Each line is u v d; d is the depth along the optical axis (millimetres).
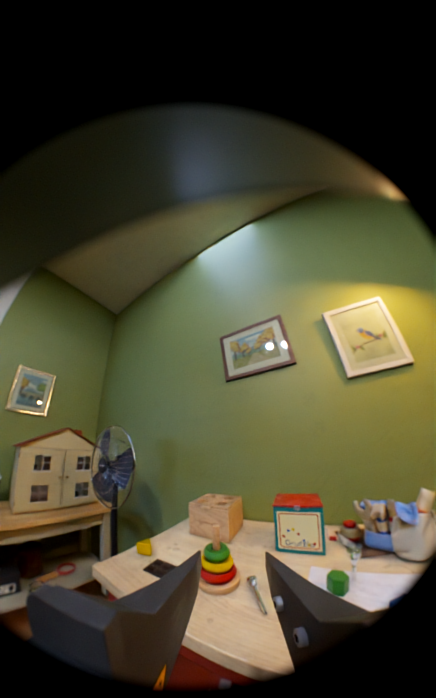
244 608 220
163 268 1561
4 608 411
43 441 927
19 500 724
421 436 376
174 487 917
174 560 394
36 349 1252
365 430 498
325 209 760
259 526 569
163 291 1571
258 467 697
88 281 1611
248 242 1084
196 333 1137
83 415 1521
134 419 1287
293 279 810
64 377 1432
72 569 834
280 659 114
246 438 763
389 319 489
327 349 644
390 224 510
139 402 1305
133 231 1197
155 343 1391
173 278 1536
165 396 1151
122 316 1991
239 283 1031
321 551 330
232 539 493
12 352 1086
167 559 398
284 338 753
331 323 632
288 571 54
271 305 856
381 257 541
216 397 916
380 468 438
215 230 1219
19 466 774
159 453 1048
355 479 478
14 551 785
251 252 1041
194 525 556
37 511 789
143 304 1741
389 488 402
